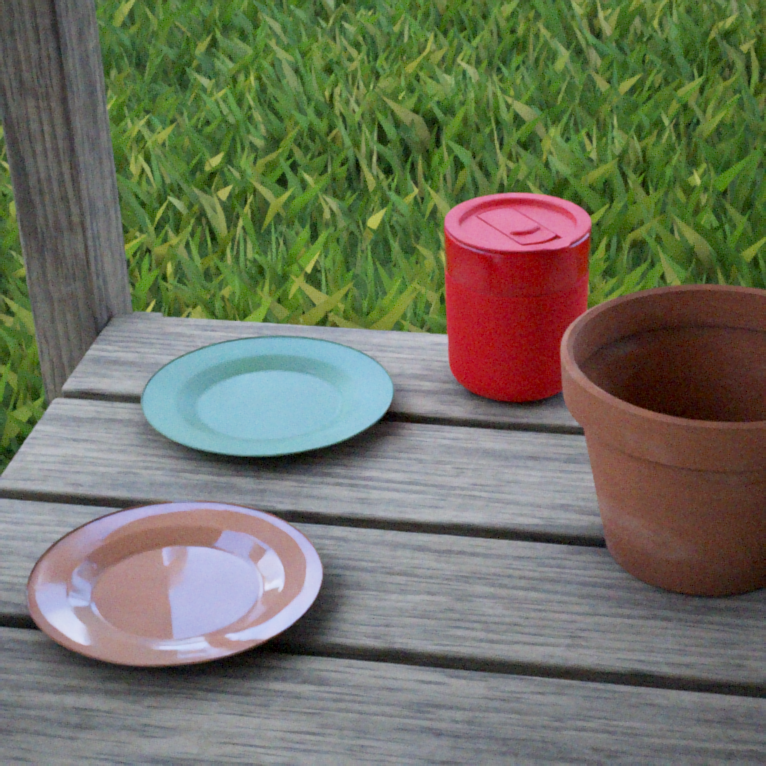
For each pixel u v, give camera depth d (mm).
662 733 875
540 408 1139
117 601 967
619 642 936
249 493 1063
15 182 1186
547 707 893
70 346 1253
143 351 1213
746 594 969
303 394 1151
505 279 1081
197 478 1078
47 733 884
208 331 1236
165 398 1136
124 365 1198
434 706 896
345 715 891
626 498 942
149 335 1233
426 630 948
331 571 995
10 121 1161
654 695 899
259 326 1240
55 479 1080
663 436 885
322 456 1096
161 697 906
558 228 1104
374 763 861
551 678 928
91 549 998
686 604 962
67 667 928
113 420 1137
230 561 997
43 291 1231
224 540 1009
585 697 899
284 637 946
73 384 1177
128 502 1064
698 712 888
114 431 1126
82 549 997
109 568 993
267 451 1078
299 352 1184
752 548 942
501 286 1085
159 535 1013
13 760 868
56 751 873
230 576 985
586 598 969
